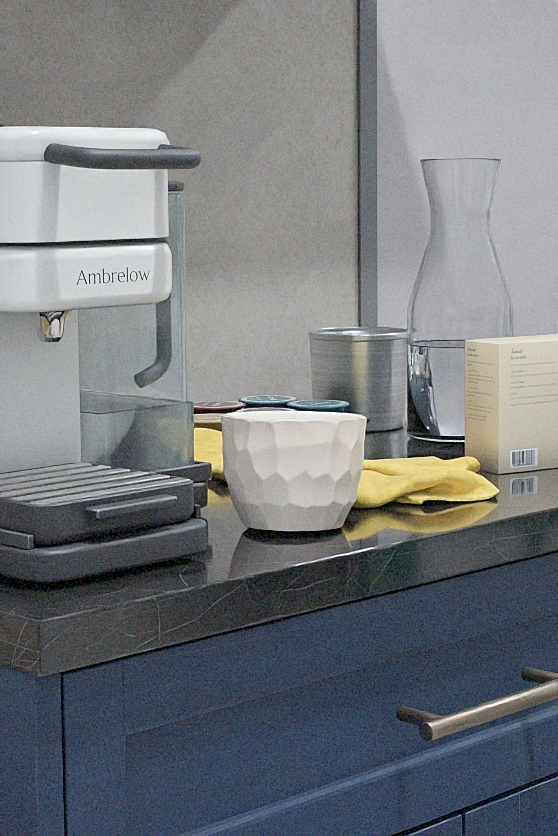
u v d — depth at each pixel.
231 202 1.646
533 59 1.936
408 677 1.184
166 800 1.042
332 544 1.132
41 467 1.145
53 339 1.078
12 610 0.966
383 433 1.618
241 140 1.649
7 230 1.002
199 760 1.058
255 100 1.657
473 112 1.874
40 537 1.015
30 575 1.011
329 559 1.094
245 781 1.086
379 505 1.250
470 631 1.214
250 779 1.089
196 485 1.228
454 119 1.854
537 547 1.239
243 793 1.085
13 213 1.000
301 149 1.703
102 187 1.029
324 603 1.094
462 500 1.269
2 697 0.980
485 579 1.221
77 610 0.965
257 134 1.662
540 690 1.203
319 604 1.091
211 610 1.029
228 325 1.656
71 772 0.982
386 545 1.130
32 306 1.007
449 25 1.836
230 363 1.661
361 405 1.620
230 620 1.040
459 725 1.143
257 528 1.161
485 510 1.242
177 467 1.218
